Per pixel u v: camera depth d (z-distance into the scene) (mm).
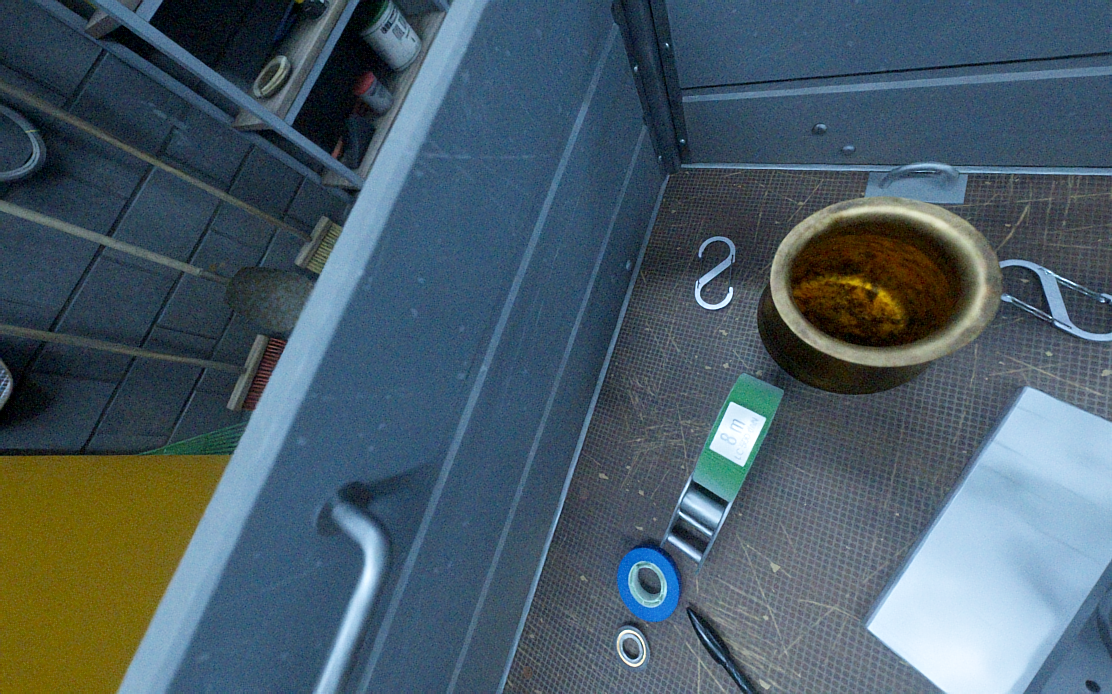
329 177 1657
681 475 374
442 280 205
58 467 575
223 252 1472
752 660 311
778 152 414
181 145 1313
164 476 643
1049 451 271
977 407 302
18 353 1117
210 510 151
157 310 1349
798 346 292
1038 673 242
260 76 1337
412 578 236
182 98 1295
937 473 300
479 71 197
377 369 182
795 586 314
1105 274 295
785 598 314
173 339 1402
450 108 186
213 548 143
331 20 1325
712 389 387
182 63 1050
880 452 318
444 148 188
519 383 294
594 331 399
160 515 567
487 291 239
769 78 338
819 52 303
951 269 248
